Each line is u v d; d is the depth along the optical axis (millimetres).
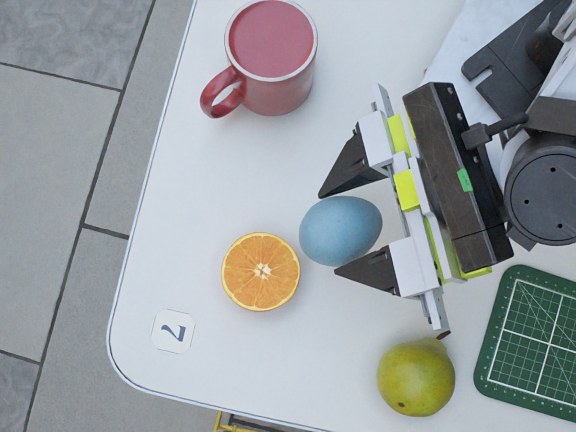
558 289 625
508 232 393
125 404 1323
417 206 484
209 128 653
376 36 670
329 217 542
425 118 427
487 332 618
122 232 1382
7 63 1444
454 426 606
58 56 1446
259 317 623
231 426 1230
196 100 658
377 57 666
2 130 1418
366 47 668
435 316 480
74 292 1361
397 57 666
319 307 625
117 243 1378
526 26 643
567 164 364
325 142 651
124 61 1444
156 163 647
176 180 644
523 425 606
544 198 376
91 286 1363
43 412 1319
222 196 642
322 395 611
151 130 1418
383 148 515
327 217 542
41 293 1360
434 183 429
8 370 1333
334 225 539
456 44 650
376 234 561
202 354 617
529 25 644
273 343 619
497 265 631
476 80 644
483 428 606
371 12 674
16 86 1435
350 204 552
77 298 1359
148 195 642
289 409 609
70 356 1339
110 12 1464
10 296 1358
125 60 1444
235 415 1321
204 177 645
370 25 672
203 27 671
